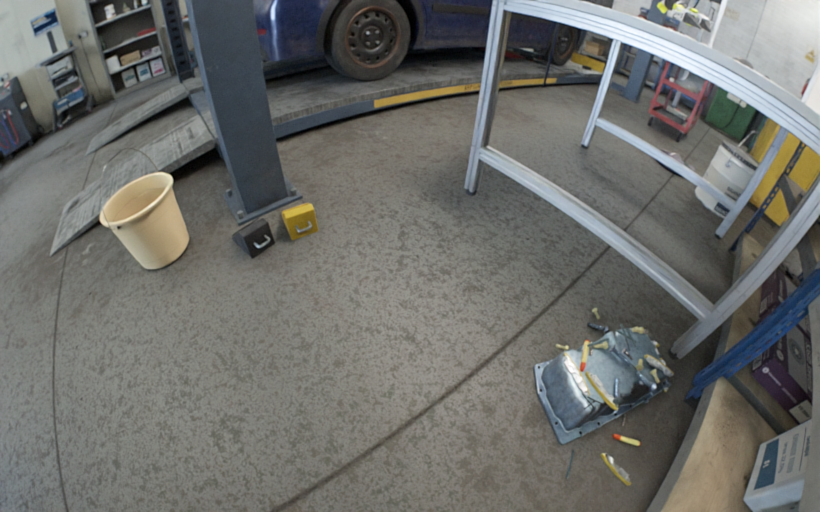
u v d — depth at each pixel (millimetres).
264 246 1011
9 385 559
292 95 1679
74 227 1063
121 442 563
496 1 717
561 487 578
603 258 1067
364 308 888
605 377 633
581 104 2439
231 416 660
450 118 1840
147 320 811
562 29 2525
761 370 550
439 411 704
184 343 775
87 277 908
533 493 574
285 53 1444
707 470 442
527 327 863
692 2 2854
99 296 854
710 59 384
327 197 1228
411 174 1358
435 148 1540
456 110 1950
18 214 1240
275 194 1157
